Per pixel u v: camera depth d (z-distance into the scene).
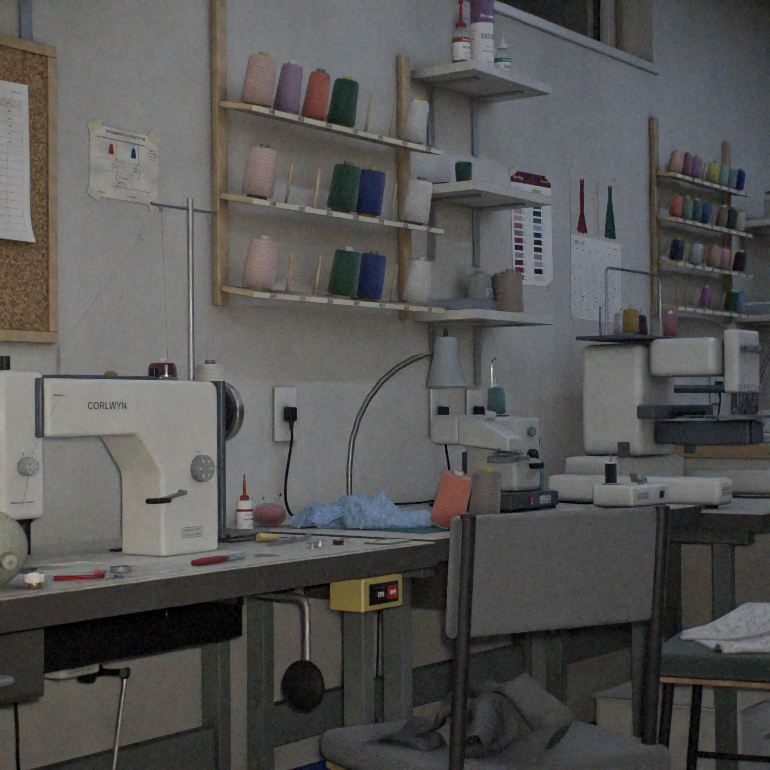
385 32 3.548
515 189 3.661
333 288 3.256
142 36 2.908
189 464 2.394
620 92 4.501
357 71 3.458
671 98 4.780
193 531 2.398
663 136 4.729
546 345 4.123
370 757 2.244
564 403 4.197
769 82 5.432
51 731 2.694
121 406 2.277
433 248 3.682
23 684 1.862
